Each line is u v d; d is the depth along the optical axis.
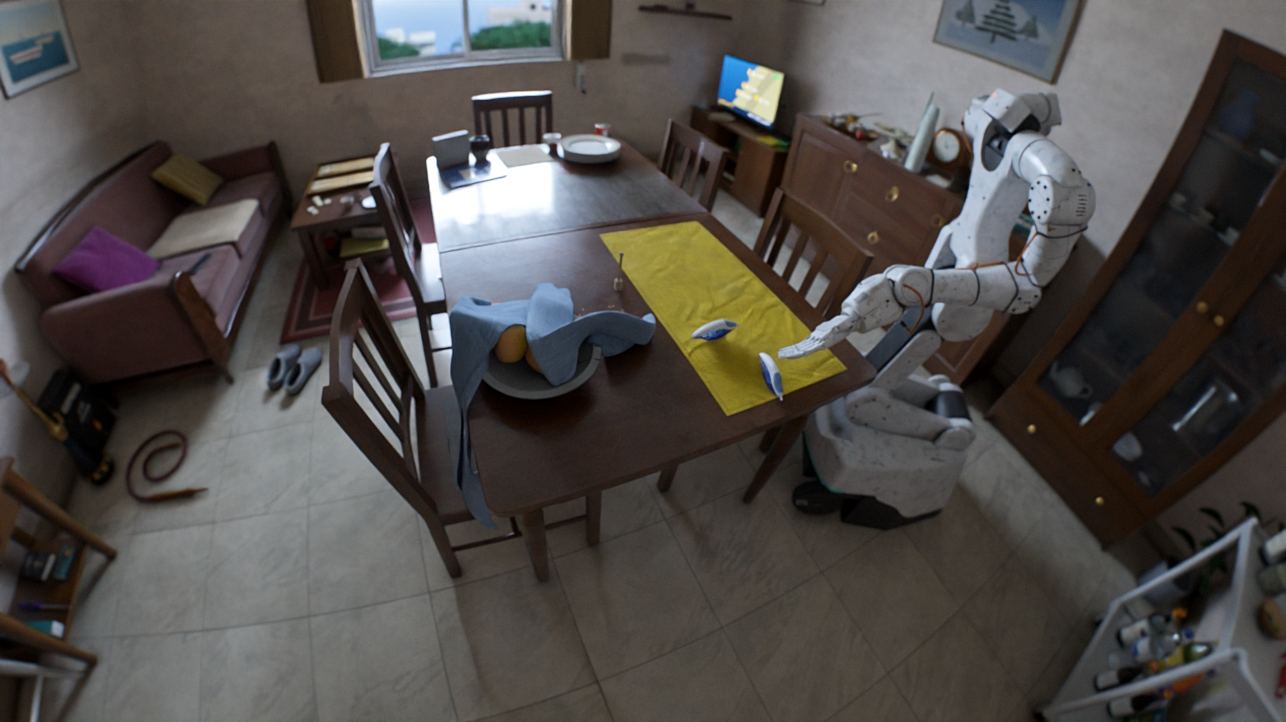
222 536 1.143
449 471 1.015
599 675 1.007
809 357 0.964
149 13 1.669
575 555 1.288
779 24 2.900
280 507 1.274
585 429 0.791
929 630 1.053
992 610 1.066
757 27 3.121
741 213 3.187
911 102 2.135
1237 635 0.328
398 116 2.826
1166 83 0.916
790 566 1.267
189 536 1.109
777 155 2.825
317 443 1.500
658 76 3.367
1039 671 0.865
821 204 2.464
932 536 1.316
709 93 3.625
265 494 1.300
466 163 1.728
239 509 1.234
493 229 1.318
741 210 3.227
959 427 1.166
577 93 3.228
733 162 3.635
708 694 0.967
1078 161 1.369
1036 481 1.456
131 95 1.785
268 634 0.945
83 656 0.646
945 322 0.980
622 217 1.419
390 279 2.319
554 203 1.471
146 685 0.704
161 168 1.895
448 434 1.097
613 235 1.325
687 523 1.391
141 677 0.715
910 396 1.354
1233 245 0.675
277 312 2.053
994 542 1.265
